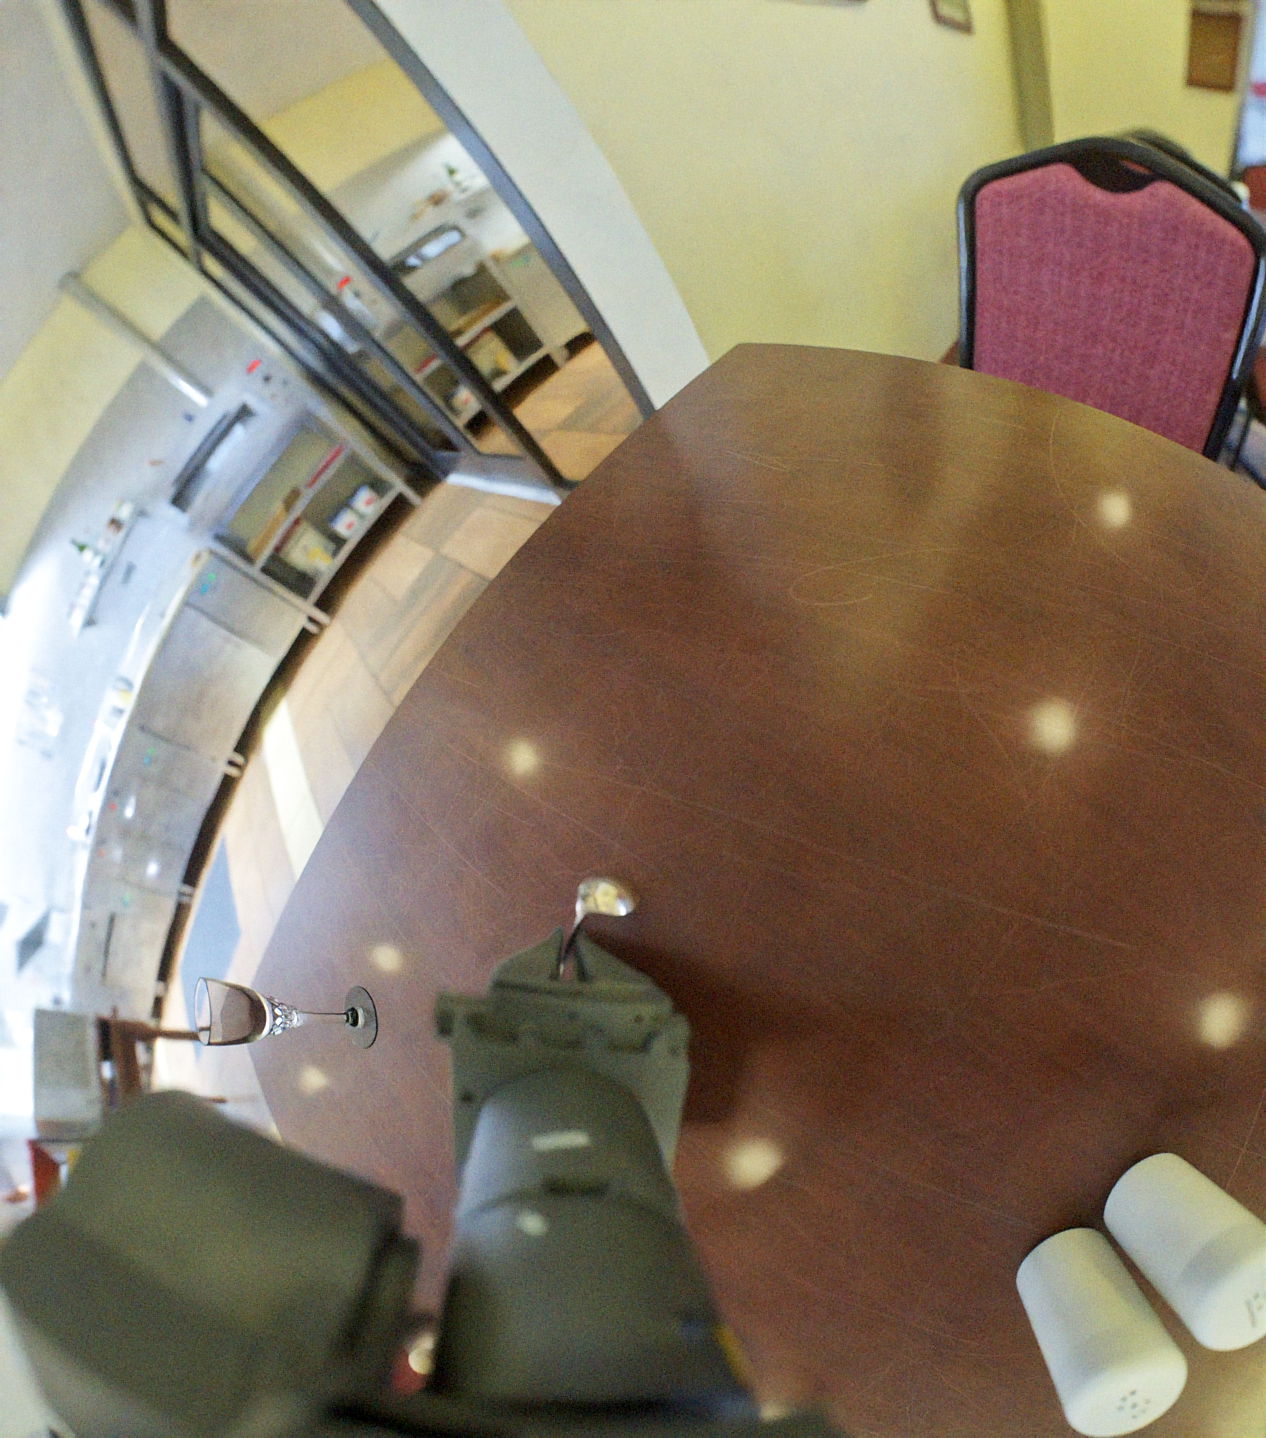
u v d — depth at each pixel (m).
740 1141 0.163
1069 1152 0.100
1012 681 0.185
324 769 1.798
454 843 0.289
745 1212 0.146
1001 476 0.219
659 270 0.480
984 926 0.158
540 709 0.297
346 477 2.492
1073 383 0.335
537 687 0.305
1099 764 0.154
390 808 0.330
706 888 0.215
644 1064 0.128
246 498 2.055
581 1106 0.104
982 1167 0.116
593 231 0.442
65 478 1.031
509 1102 0.107
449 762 0.317
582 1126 0.095
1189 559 0.148
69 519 1.165
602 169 0.320
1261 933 0.087
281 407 1.476
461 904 0.270
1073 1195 0.089
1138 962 0.119
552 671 0.304
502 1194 0.069
